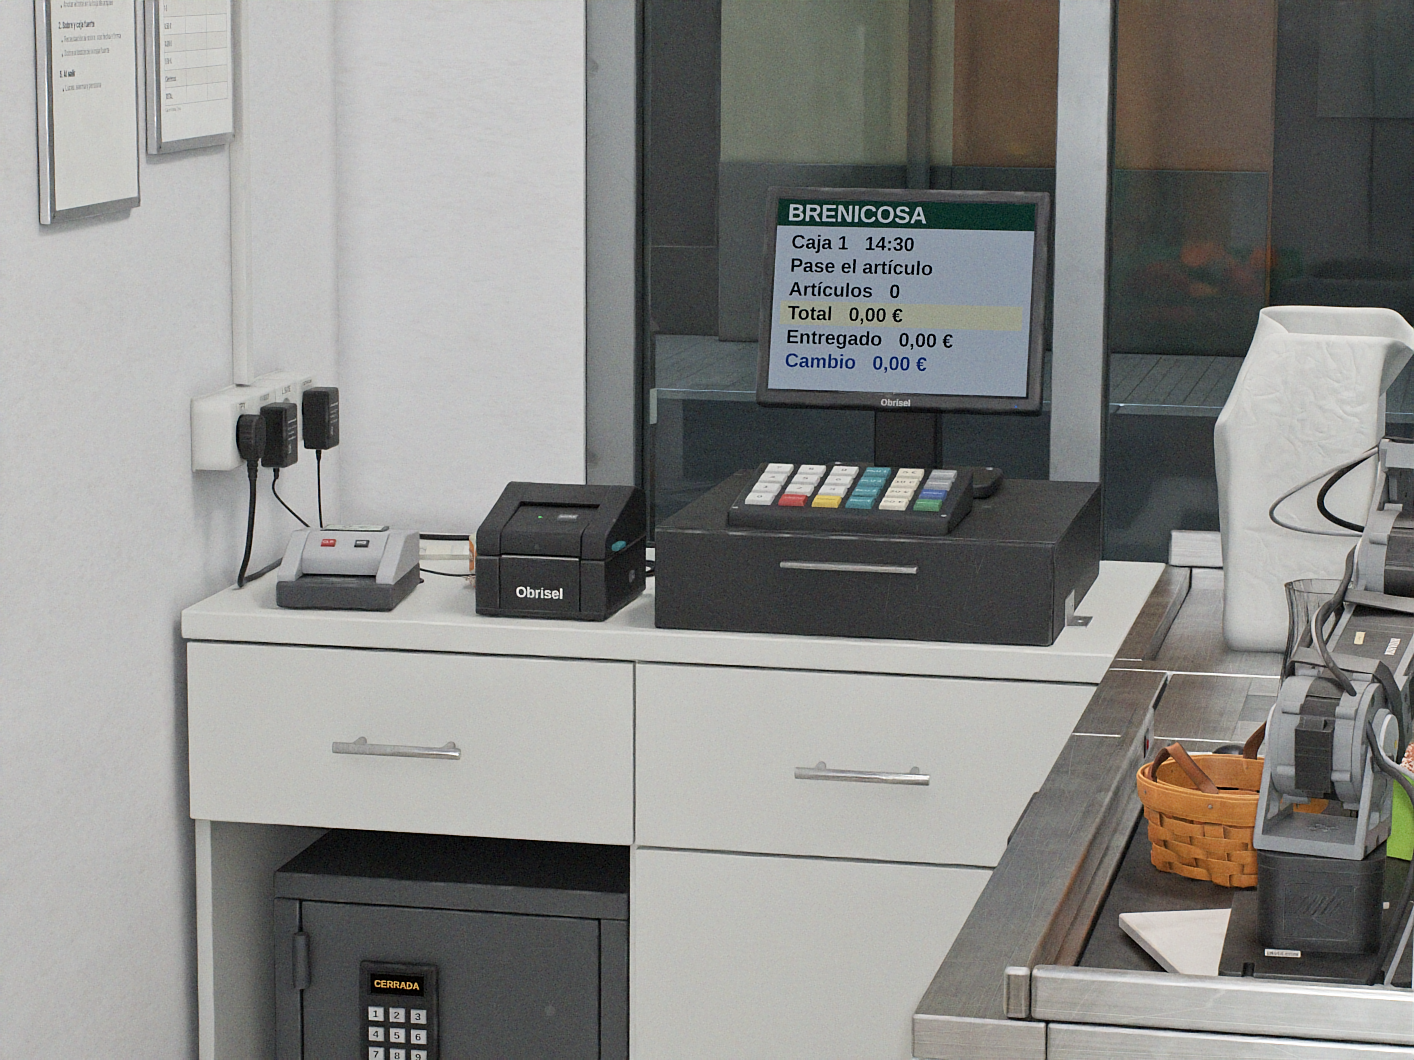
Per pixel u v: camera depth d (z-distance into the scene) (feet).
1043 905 8.282
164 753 12.458
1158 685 11.298
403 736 12.356
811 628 12.052
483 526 12.357
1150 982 7.717
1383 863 8.062
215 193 12.728
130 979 12.228
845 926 12.124
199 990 12.740
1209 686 11.297
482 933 12.871
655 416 20.299
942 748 11.955
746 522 12.147
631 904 12.344
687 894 12.226
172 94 12.166
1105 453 13.757
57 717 11.511
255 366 13.211
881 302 12.788
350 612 12.440
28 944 11.354
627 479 14.022
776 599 12.063
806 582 12.031
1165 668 11.562
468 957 12.897
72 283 11.489
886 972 12.118
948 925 12.046
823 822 12.083
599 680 12.174
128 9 11.749
